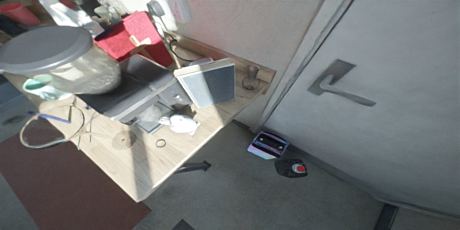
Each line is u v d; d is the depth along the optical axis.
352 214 1.020
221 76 0.359
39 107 0.526
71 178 1.212
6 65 0.177
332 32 0.305
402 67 0.290
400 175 0.631
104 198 1.129
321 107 0.530
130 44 0.424
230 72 0.355
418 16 0.223
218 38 0.512
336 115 0.523
